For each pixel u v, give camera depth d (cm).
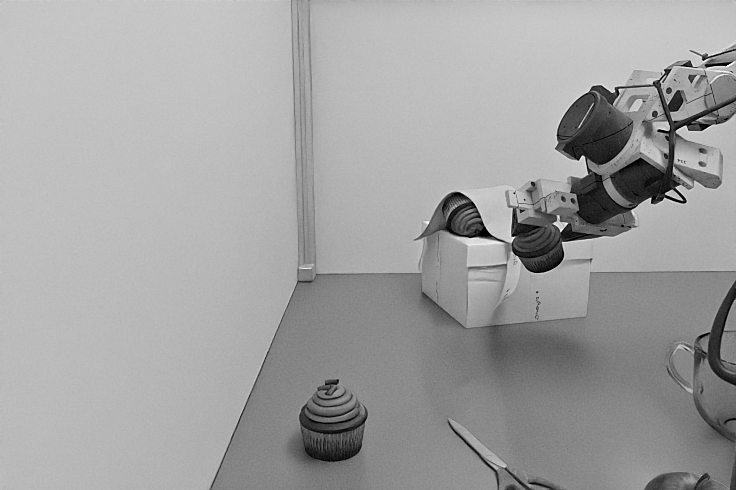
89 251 31.4
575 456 58.9
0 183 23.8
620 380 75.2
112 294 34.2
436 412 67.7
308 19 111.8
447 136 119.0
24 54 25.5
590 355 82.9
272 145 89.7
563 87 117.2
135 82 37.6
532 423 65.2
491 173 120.5
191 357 49.0
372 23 114.8
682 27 115.0
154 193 40.9
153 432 40.4
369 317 98.4
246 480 55.4
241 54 68.5
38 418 26.4
